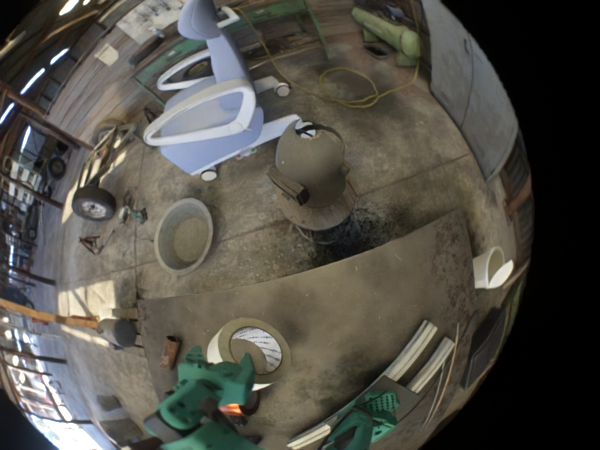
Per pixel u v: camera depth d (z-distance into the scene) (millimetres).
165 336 429
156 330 445
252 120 1122
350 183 691
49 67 2642
